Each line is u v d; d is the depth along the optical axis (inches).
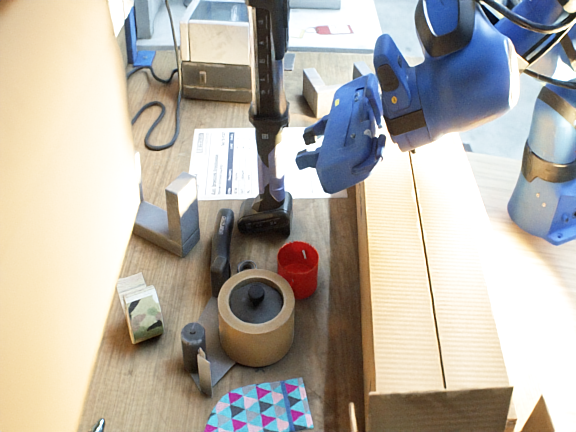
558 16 33.70
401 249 33.20
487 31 31.25
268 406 31.17
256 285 33.55
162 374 32.47
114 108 20.06
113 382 31.90
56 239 15.03
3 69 14.16
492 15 36.17
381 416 23.27
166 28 67.44
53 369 14.76
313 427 30.51
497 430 23.97
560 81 36.21
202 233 40.81
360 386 32.41
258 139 37.46
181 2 73.06
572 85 36.26
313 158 33.91
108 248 19.65
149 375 32.37
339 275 38.40
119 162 20.85
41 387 13.95
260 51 34.45
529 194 50.59
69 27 17.46
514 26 35.24
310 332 35.01
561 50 42.26
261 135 37.29
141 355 33.31
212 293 36.36
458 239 33.94
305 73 53.01
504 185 56.21
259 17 33.41
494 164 58.64
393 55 31.76
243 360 32.86
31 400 13.33
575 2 32.76
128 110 21.86
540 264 48.56
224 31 49.97
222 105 52.85
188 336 31.56
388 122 32.24
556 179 48.76
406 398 23.01
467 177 46.43
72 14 17.87
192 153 47.44
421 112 31.44
